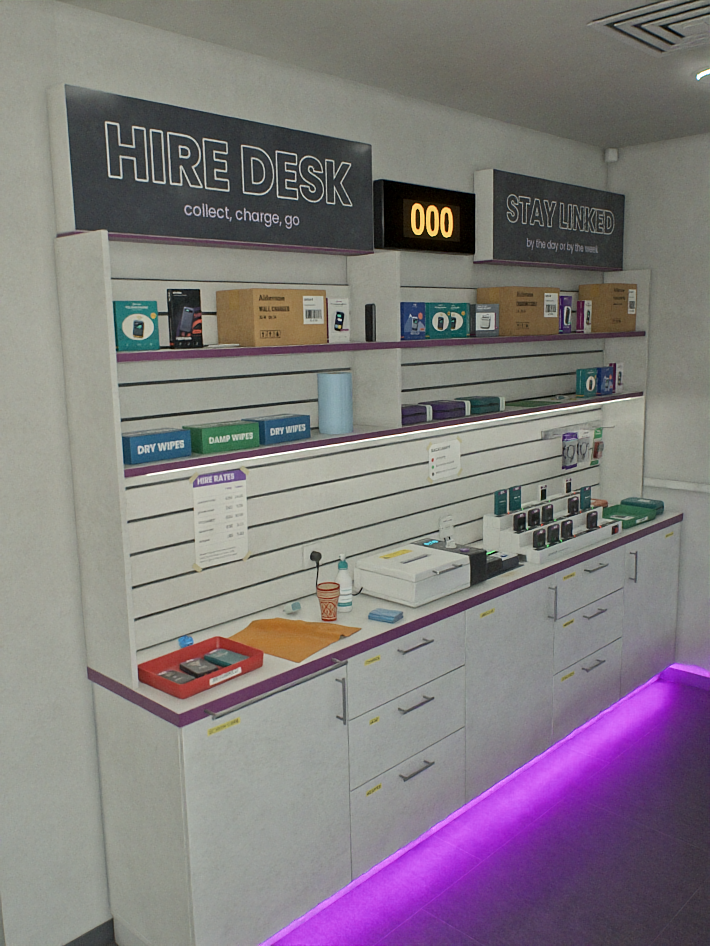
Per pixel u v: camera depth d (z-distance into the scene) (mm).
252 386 2776
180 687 2219
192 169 2437
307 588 3053
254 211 2611
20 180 2189
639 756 3676
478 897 2795
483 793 3368
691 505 4233
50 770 2424
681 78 3041
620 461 4443
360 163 2912
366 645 2638
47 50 2204
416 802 2924
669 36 2527
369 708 2693
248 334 2534
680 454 4237
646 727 3937
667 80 3063
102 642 2383
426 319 3171
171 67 2467
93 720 2507
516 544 3470
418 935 2627
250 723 2338
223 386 2692
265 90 2716
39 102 2203
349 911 2741
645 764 3609
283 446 2607
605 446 4491
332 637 2638
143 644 2579
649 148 4135
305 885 2565
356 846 2718
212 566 2748
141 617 2575
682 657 4376
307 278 2927
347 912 2737
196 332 2475
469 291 3550
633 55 2766
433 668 2914
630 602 3958
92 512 2321
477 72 2915
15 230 2193
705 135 3946
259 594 2892
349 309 3057
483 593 3069
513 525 3516
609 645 3849
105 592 2332
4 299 2191
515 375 3858
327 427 2852
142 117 2307
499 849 3047
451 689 3003
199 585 2706
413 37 2547
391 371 2970
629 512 4245
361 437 2853
